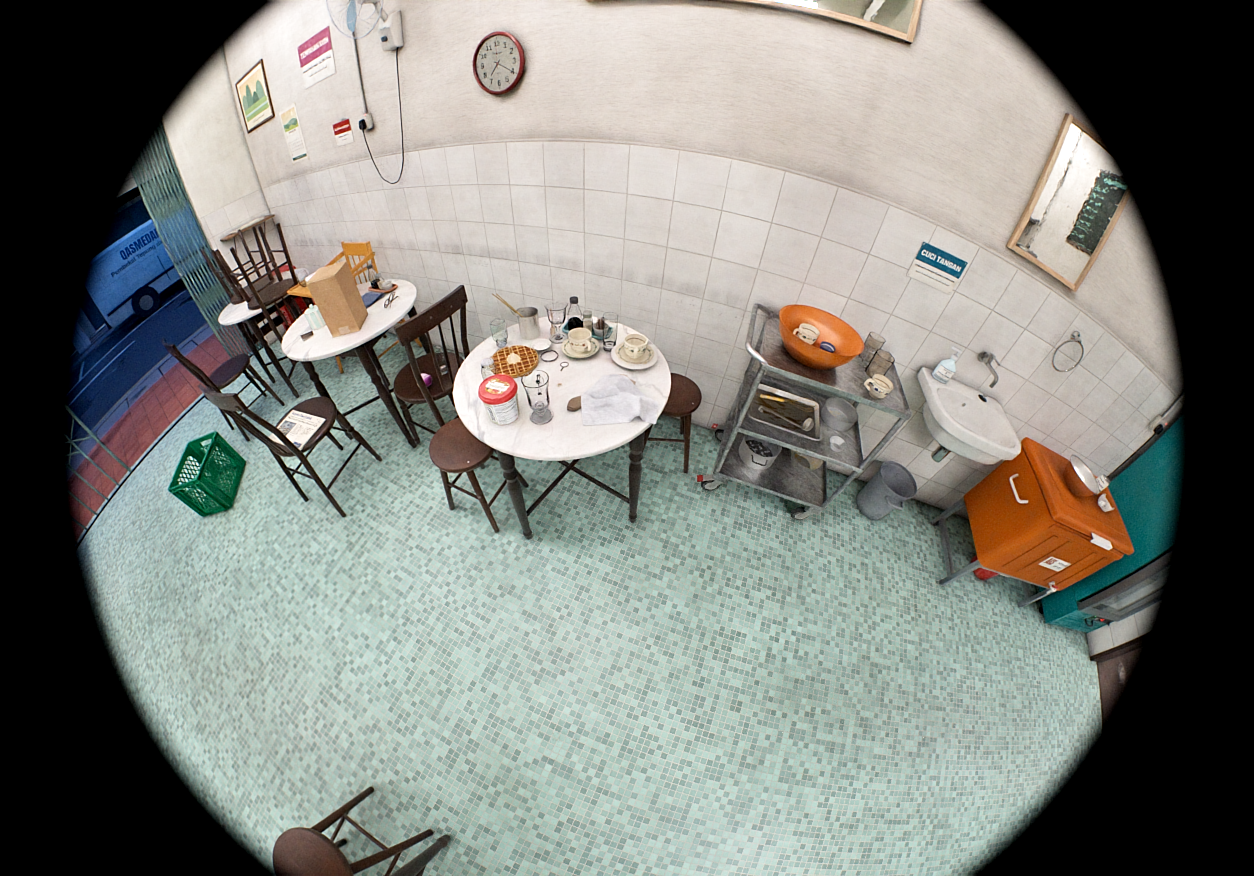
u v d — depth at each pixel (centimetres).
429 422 194.6
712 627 130.7
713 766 95.0
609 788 89.4
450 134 123.6
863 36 55.2
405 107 115.8
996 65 39.7
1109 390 76.9
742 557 151.9
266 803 56.6
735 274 133.5
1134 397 68.8
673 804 85.9
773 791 87.3
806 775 90.1
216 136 118.2
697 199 117.0
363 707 95.6
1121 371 68.9
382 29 79.8
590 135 111.1
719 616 133.8
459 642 119.4
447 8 77.0
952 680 106.8
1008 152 56.4
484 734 98.0
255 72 96.9
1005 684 99.2
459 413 100.0
